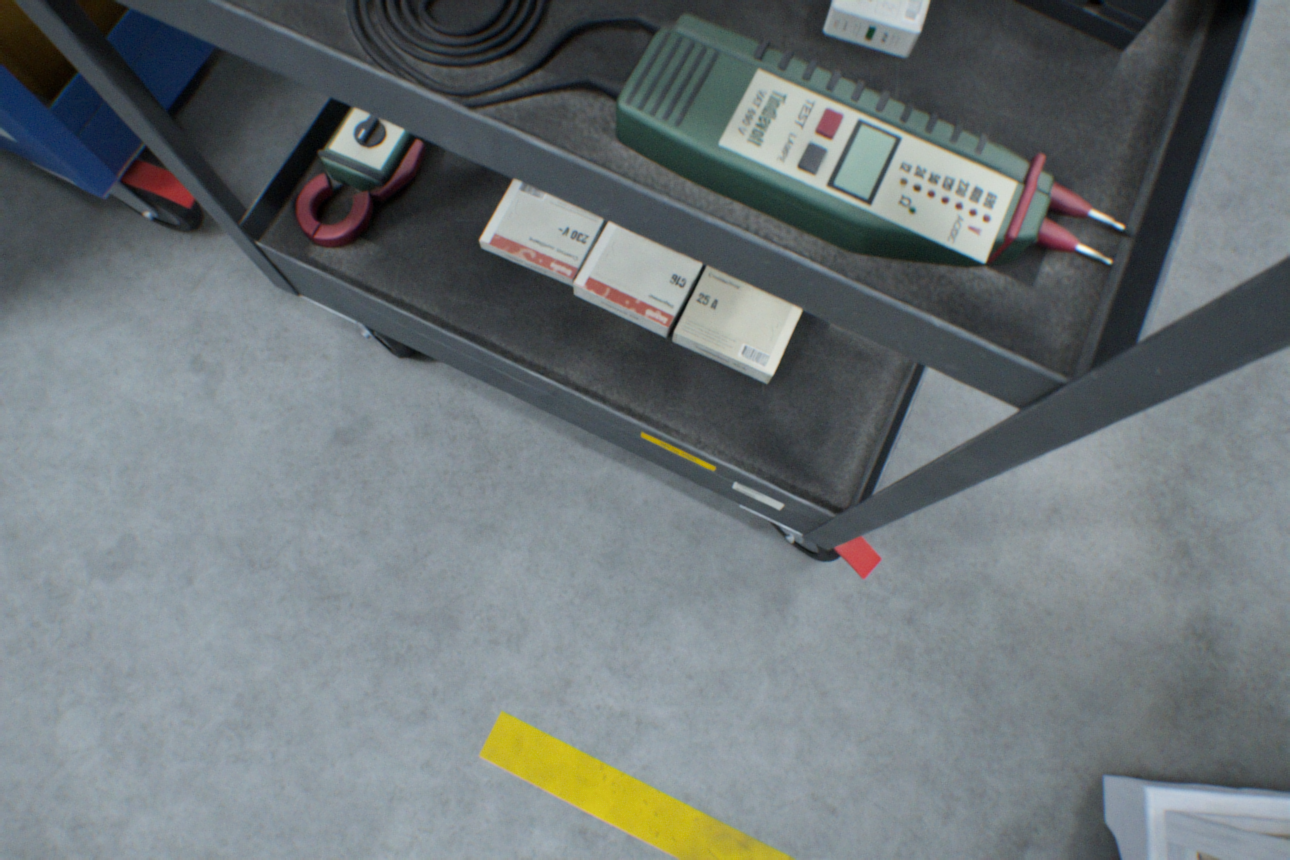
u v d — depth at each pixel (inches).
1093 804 32.25
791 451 27.31
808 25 15.58
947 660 33.49
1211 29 15.80
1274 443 36.42
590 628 33.33
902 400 27.87
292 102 39.07
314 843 30.92
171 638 32.63
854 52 15.46
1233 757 32.89
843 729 32.66
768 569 34.19
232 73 39.37
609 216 14.32
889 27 14.91
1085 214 14.04
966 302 14.21
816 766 32.27
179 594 33.08
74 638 32.50
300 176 29.13
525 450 35.12
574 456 35.13
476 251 28.75
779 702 32.84
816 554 32.60
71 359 35.43
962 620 33.93
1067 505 35.35
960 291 14.26
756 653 33.30
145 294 36.32
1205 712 33.31
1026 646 33.74
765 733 32.52
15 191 37.38
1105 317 14.27
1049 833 31.92
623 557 34.11
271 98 39.09
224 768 31.48
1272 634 34.22
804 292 13.64
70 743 31.50
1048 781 32.41
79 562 33.26
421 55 14.93
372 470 34.66
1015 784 32.34
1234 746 33.00
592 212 14.47
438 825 31.24
